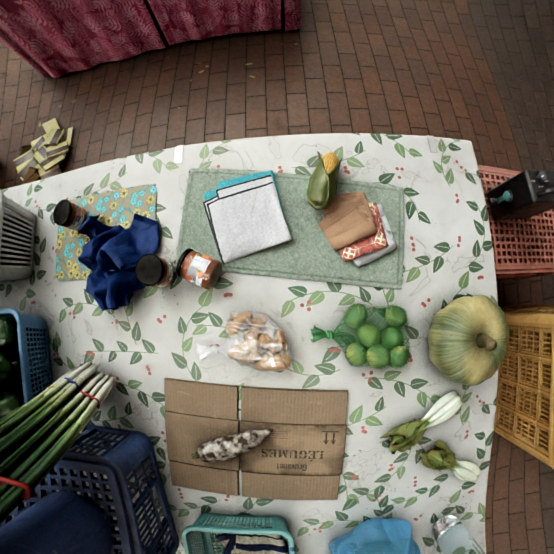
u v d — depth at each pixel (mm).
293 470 613
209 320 653
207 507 609
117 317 653
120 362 643
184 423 623
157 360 644
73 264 662
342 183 676
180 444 618
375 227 637
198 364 644
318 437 621
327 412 627
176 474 610
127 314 653
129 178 683
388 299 656
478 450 620
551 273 1051
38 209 679
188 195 675
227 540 591
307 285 659
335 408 628
